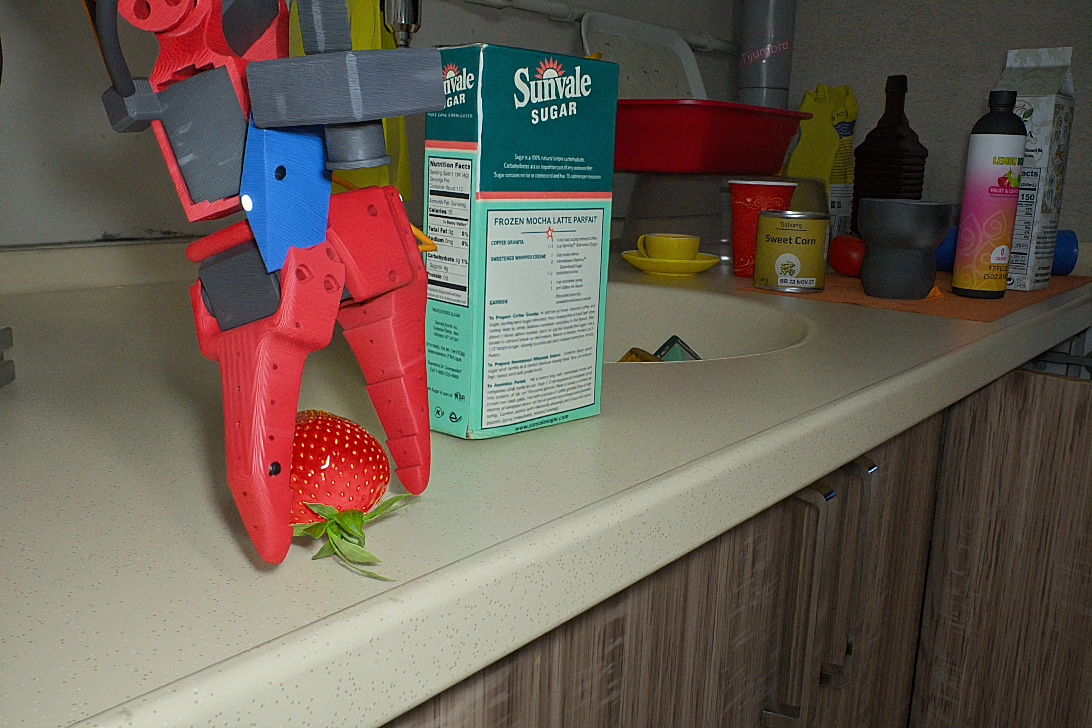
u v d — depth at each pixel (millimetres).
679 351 793
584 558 350
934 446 906
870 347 722
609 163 474
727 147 1293
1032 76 1073
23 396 498
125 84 257
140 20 265
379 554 320
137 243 925
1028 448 869
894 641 902
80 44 856
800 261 996
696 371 617
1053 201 1075
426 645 290
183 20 266
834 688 789
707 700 604
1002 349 782
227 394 279
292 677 251
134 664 248
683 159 1246
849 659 709
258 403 271
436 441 448
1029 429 867
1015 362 824
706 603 582
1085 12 1412
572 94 447
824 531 626
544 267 449
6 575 295
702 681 594
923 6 1550
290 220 268
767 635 663
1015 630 896
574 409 483
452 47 417
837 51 1646
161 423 460
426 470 324
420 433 322
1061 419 846
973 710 934
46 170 850
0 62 358
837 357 679
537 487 391
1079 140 1439
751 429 487
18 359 580
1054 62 1067
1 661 247
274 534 270
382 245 301
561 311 462
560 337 465
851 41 1629
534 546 329
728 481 431
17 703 229
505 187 426
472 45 409
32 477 381
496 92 414
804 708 652
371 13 882
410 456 324
